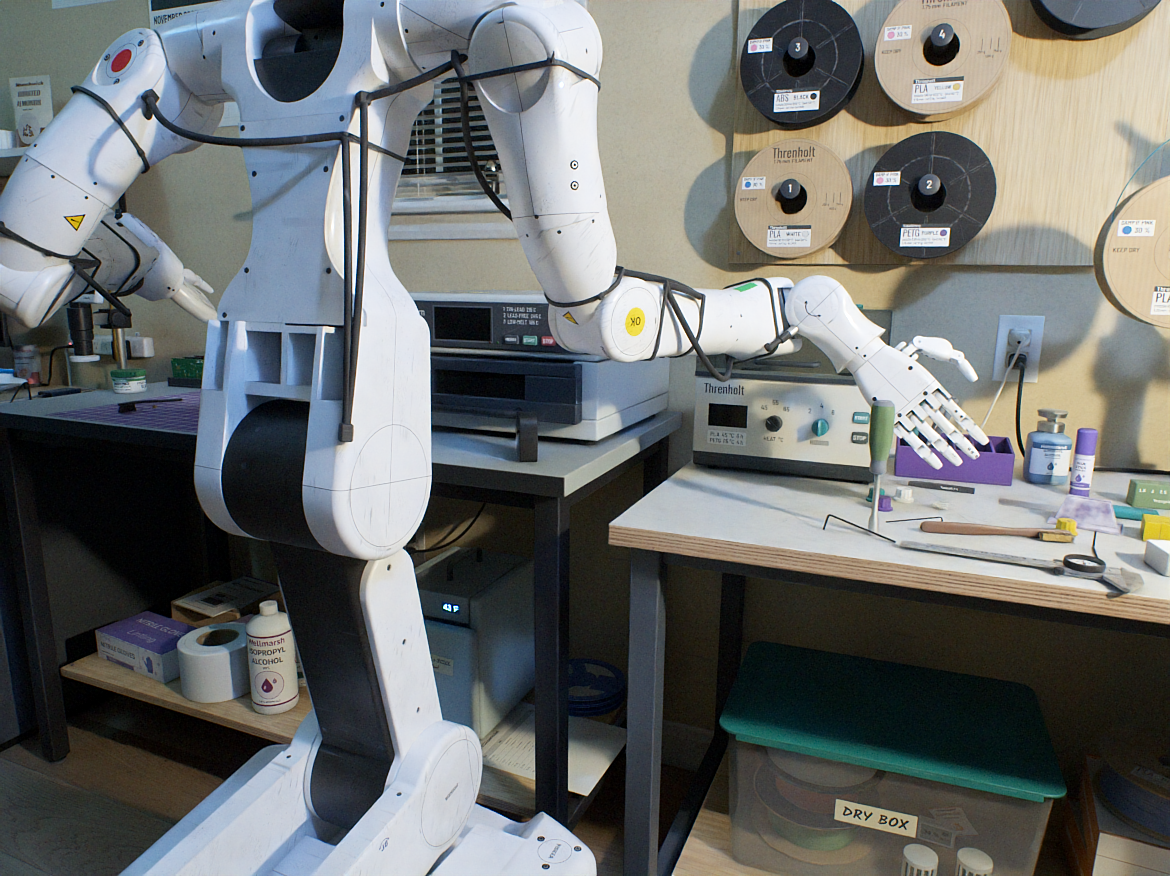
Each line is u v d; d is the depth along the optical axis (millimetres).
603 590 1784
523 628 1585
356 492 771
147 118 857
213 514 838
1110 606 806
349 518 765
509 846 982
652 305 840
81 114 832
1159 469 1326
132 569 2049
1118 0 1157
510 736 1499
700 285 1574
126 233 1136
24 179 824
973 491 1162
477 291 1485
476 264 1759
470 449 1245
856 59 1307
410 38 730
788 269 1503
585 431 1257
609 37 1554
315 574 862
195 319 2118
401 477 834
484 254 1747
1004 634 1470
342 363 790
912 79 1281
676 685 1756
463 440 1312
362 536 785
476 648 1414
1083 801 1237
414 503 859
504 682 1528
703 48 1489
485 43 700
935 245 1311
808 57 1360
